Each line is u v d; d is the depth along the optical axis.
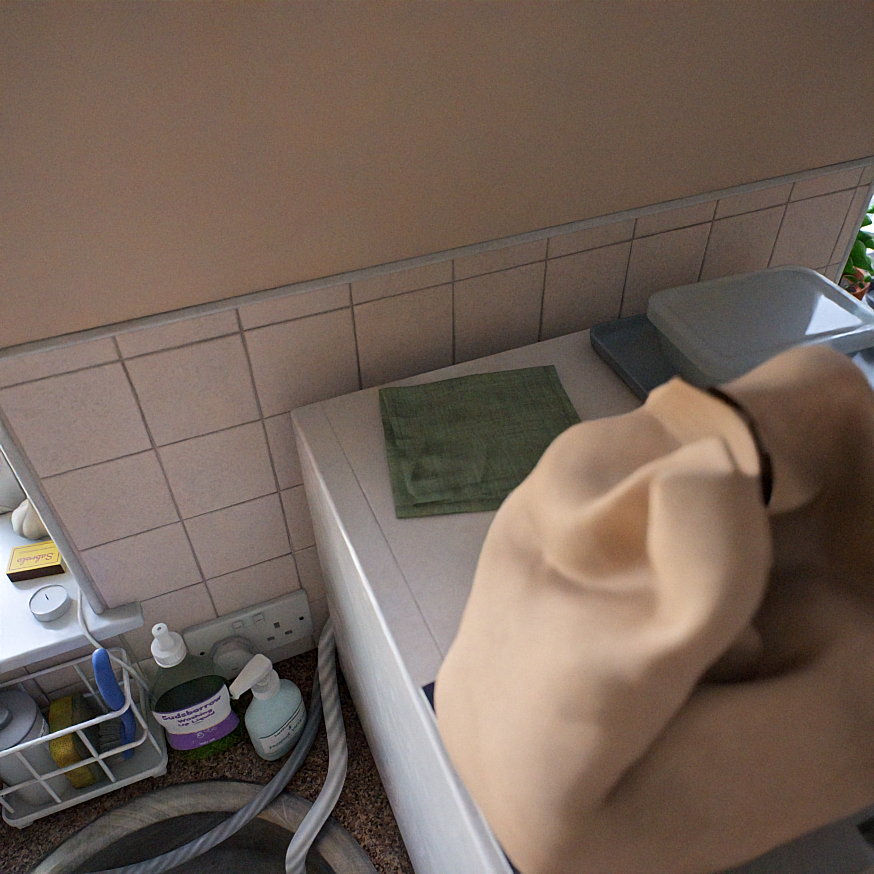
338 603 0.723
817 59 0.709
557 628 0.304
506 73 0.595
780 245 0.841
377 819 0.812
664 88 0.662
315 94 0.547
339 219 0.616
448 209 0.651
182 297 0.604
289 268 0.626
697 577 0.260
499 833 0.332
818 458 0.370
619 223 0.728
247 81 0.523
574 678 0.284
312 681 0.937
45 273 0.550
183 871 0.888
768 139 0.747
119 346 0.601
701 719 0.307
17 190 0.508
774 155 0.763
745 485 0.260
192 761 0.863
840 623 0.334
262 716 0.810
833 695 0.311
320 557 0.768
